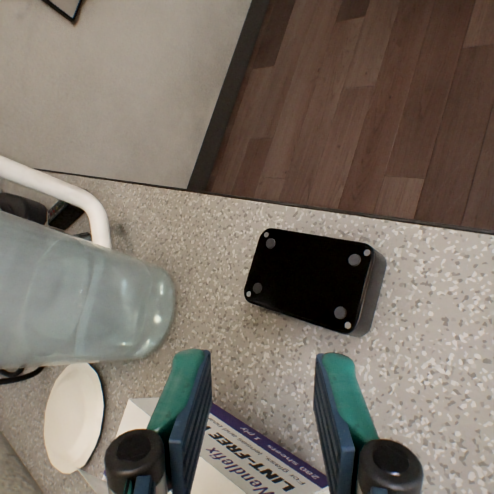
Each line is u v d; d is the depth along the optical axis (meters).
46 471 0.408
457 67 1.197
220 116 1.733
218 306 0.329
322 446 0.124
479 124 1.111
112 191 0.484
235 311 0.316
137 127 1.440
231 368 0.303
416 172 1.183
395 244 0.253
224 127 1.763
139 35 1.383
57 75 1.204
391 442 0.101
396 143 1.249
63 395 0.400
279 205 0.320
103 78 1.313
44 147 1.212
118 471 0.093
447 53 1.229
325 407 0.119
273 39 1.748
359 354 0.247
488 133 1.090
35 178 0.326
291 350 0.277
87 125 1.301
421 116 1.223
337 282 0.245
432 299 0.231
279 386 0.274
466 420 0.205
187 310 0.349
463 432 0.204
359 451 0.106
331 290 0.246
